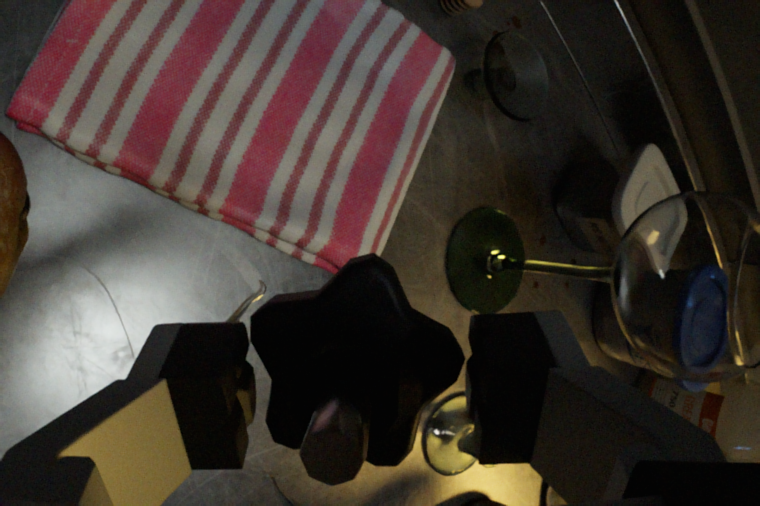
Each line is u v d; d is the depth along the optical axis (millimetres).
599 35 384
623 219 370
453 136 384
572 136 438
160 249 312
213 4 287
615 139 457
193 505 345
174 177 288
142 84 279
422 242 387
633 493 53
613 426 65
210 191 298
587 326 481
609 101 429
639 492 52
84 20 253
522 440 82
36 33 258
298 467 373
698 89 371
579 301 470
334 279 94
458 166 390
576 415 71
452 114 381
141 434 78
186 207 308
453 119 382
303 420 90
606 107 437
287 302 96
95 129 264
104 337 306
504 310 431
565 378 72
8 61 255
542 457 81
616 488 58
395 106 346
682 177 427
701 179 427
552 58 416
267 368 98
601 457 69
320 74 321
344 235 332
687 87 378
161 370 82
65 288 292
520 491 477
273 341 96
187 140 294
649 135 423
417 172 376
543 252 441
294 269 349
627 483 55
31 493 61
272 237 330
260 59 303
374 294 92
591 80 427
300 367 93
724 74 328
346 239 333
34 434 70
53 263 287
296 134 322
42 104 247
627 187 368
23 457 66
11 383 286
